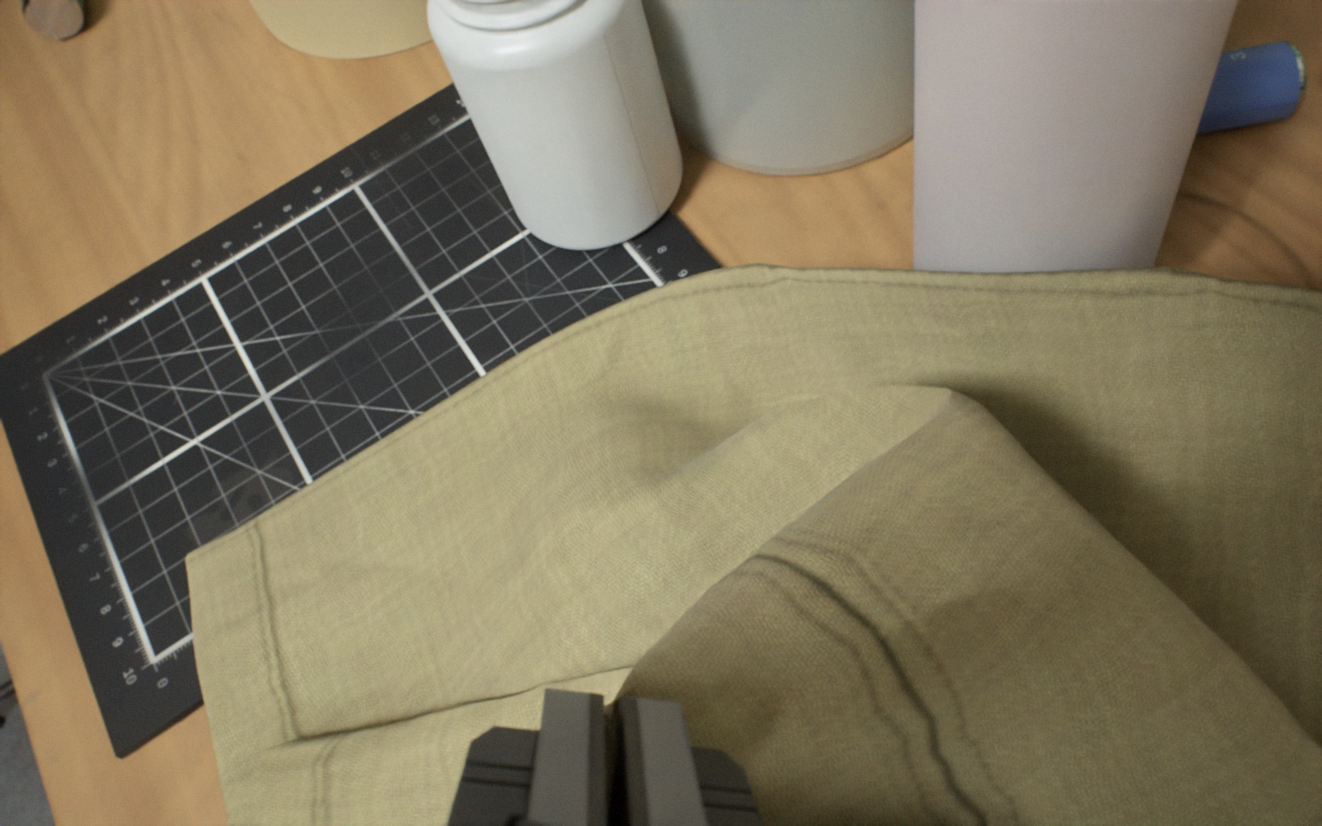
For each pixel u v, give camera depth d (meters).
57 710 0.259
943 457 0.170
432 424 0.271
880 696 0.147
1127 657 0.159
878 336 0.241
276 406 0.287
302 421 0.283
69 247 0.335
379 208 0.315
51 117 0.367
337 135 0.338
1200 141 0.279
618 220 0.282
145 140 0.353
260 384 0.292
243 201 0.331
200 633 0.255
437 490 0.262
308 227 0.316
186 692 0.252
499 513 0.250
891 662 0.148
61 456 0.292
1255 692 0.158
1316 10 0.293
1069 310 0.210
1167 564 0.200
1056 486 0.172
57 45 0.386
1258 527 0.191
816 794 0.150
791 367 0.256
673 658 0.136
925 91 0.196
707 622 0.142
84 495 0.284
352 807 0.221
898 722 0.150
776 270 0.248
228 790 0.239
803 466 0.217
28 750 0.899
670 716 0.120
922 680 0.150
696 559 0.214
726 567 0.214
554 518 0.233
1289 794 0.153
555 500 0.237
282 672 0.248
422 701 0.239
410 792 0.218
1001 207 0.200
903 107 0.302
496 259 0.298
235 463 0.280
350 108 0.343
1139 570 0.164
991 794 0.165
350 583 0.255
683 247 0.288
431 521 0.258
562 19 0.233
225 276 0.313
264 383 0.291
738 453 0.221
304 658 0.249
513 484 0.252
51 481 0.288
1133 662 0.158
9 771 0.893
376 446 0.272
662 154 0.279
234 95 0.356
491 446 0.263
